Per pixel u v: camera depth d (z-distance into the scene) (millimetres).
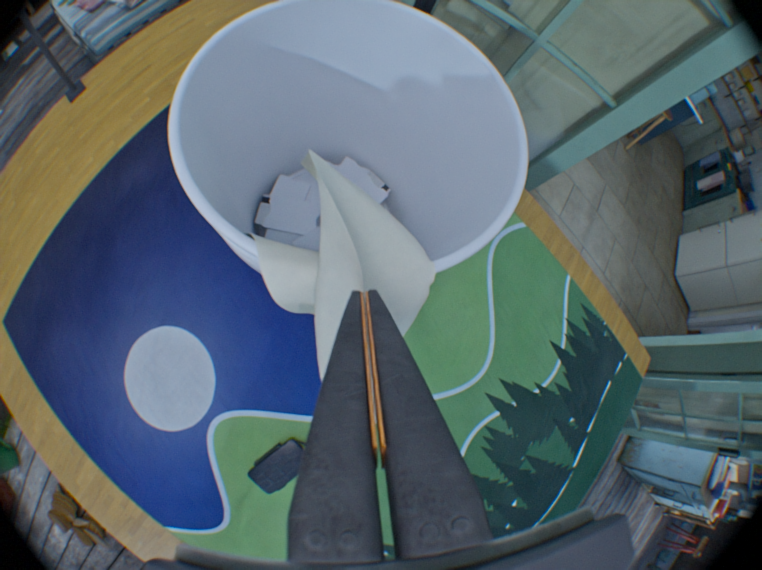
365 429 79
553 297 664
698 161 2491
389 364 99
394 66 324
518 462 577
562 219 1860
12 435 748
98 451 373
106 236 452
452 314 594
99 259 442
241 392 479
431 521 55
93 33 888
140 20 1057
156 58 526
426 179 437
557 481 595
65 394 373
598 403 660
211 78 215
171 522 385
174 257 486
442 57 282
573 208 1911
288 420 490
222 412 464
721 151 2111
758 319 1324
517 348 618
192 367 464
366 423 81
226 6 595
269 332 509
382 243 192
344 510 58
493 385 591
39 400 344
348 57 318
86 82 465
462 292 606
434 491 62
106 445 382
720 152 2086
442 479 64
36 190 404
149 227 480
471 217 285
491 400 585
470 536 51
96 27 896
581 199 1955
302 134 456
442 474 66
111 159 472
